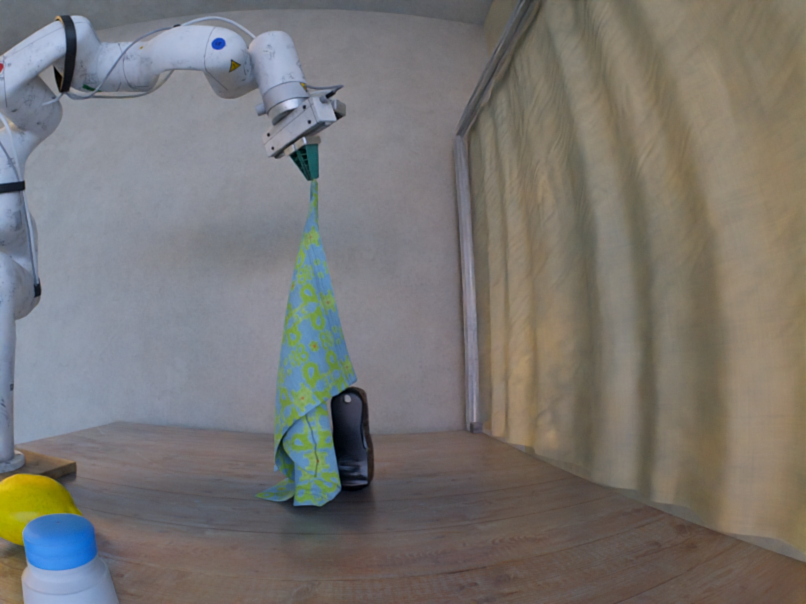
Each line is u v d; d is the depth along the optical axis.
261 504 0.424
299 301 0.466
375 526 0.378
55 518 0.120
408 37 1.352
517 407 0.784
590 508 0.379
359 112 1.238
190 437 0.765
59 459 0.402
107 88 0.432
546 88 0.663
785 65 0.196
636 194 0.438
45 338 0.924
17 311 0.394
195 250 1.063
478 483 0.524
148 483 0.434
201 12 1.251
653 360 0.403
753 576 0.164
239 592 0.225
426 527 0.374
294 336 0.448
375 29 1.340
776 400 0.231
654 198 0.402
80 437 0.597
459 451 0.738
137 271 1.021
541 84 0.677
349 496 0.477
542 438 0.658
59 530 0.111
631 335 0.456
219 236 1.082
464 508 0.427
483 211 1.055
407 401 1.063
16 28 0.982
